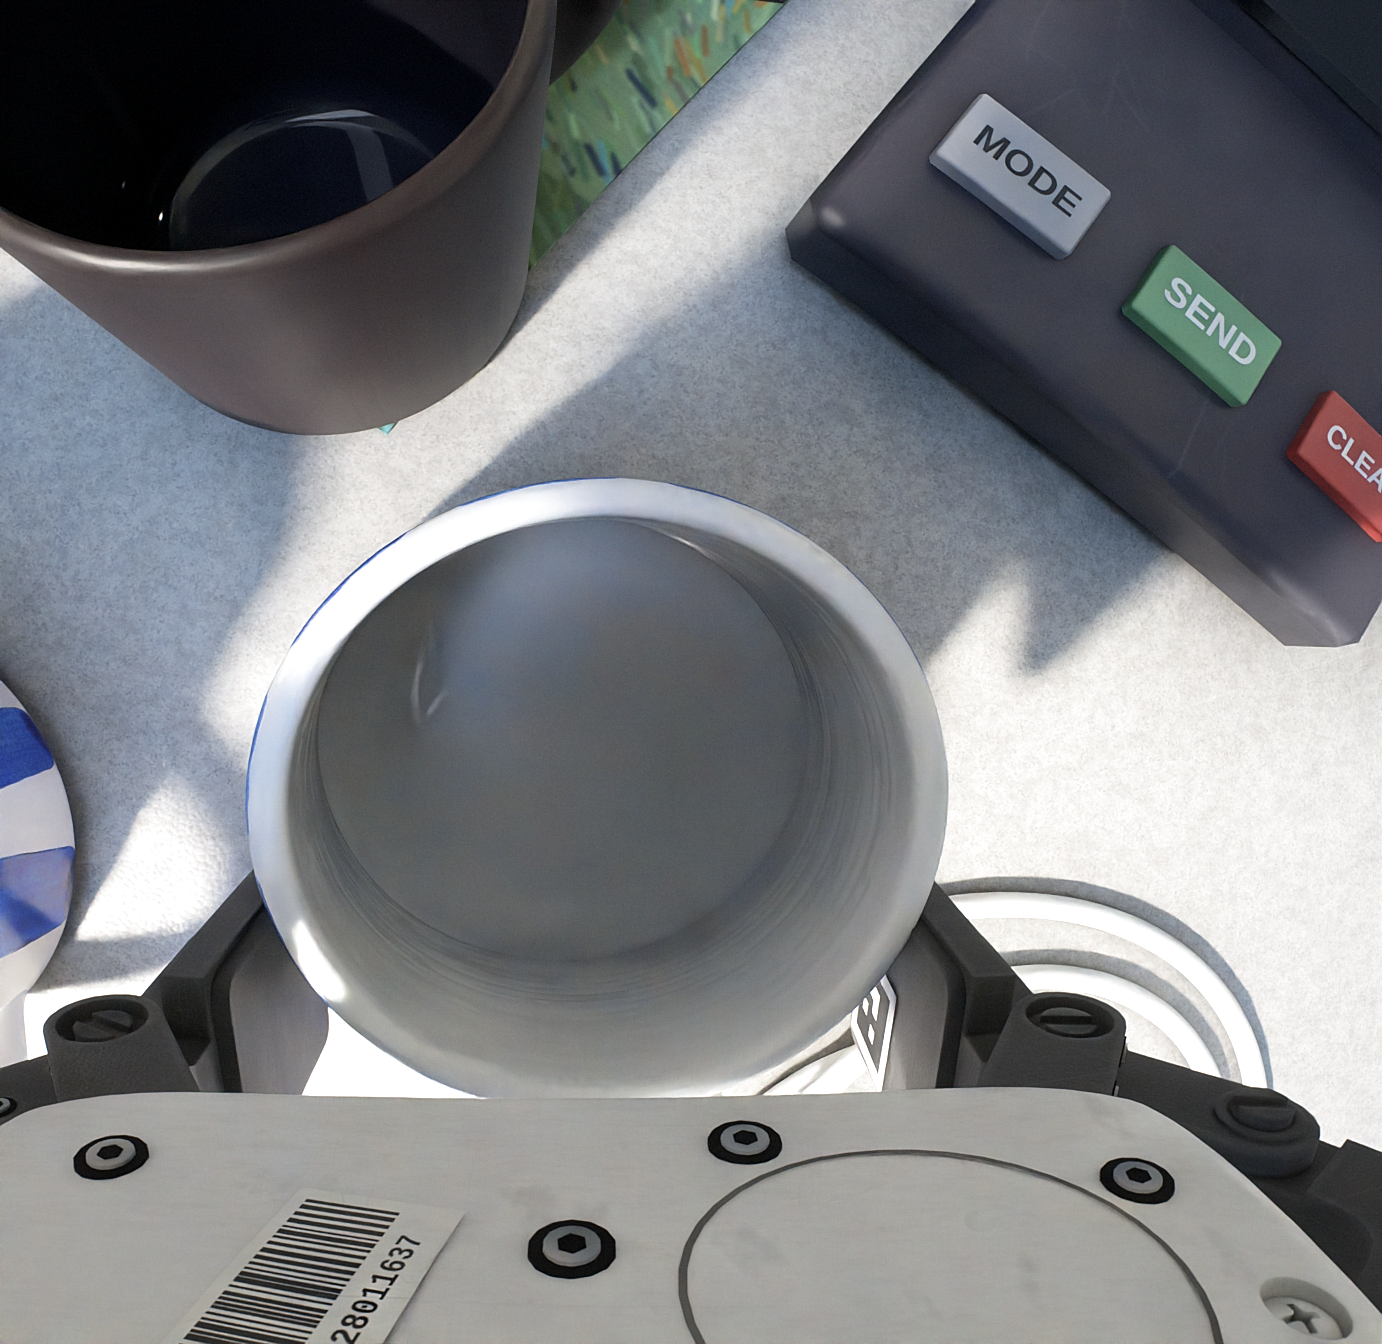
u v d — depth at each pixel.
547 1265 0.053
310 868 0.122
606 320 0.204
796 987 0.130
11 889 0.163
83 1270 0.051
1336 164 0.198
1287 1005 0.244
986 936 0.227
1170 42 0.189
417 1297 0.050
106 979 0.195
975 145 0.179
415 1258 0.054
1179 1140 0.069
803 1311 0.050
